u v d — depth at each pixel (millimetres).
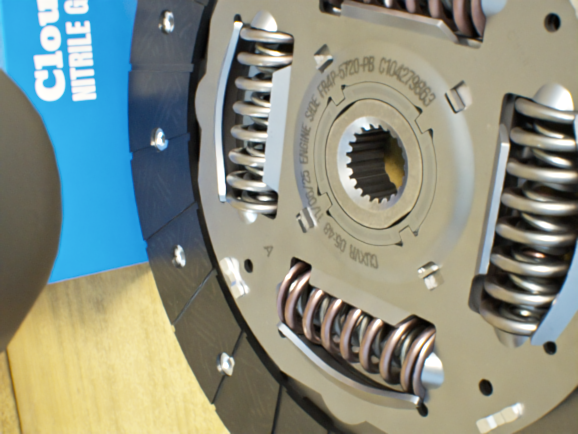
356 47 285
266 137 318
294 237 319
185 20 353
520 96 254
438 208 269
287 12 305
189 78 356
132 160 392
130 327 442
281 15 307
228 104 343
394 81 274
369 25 281
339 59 290
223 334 364
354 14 282
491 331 265
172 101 366
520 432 274
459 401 277
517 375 260
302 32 301
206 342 373
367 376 322
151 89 375
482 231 262
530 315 269
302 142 306
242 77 325
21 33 362
